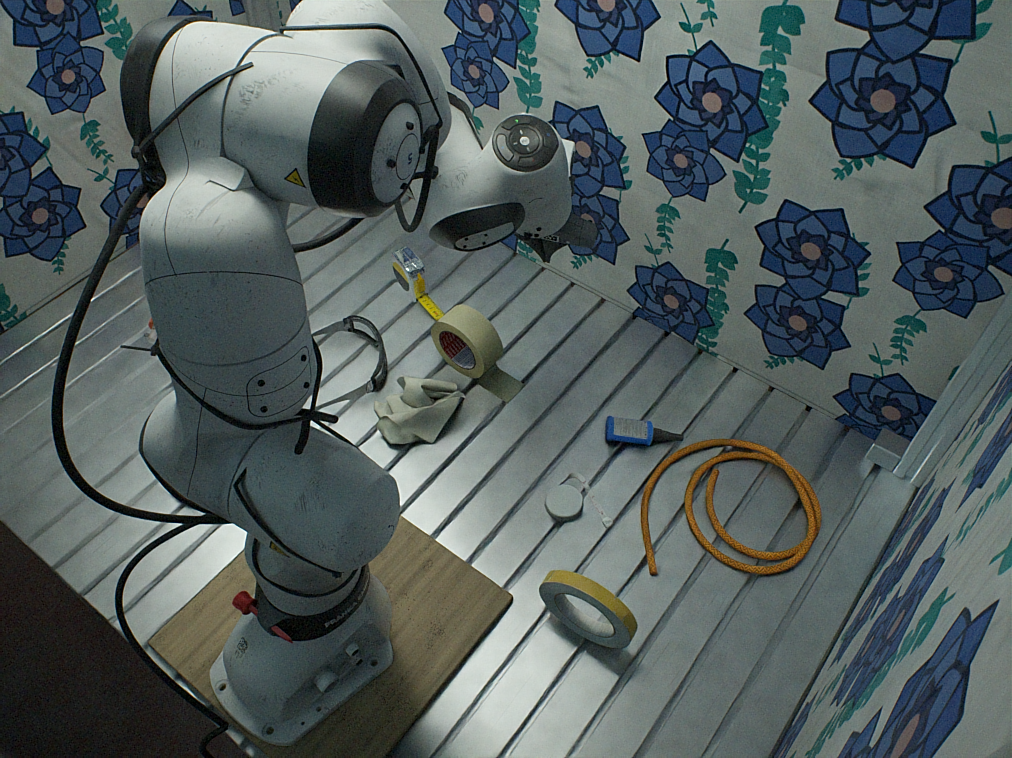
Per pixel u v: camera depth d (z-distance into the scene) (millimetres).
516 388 1277
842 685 719
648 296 1319
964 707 315
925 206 937
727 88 997
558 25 1092
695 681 1005
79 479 647
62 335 1351
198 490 746
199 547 1118
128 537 1128
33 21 1166
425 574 1077
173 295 567
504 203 940
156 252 554
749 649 1028
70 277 1410
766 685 1001
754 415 1257
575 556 1106
